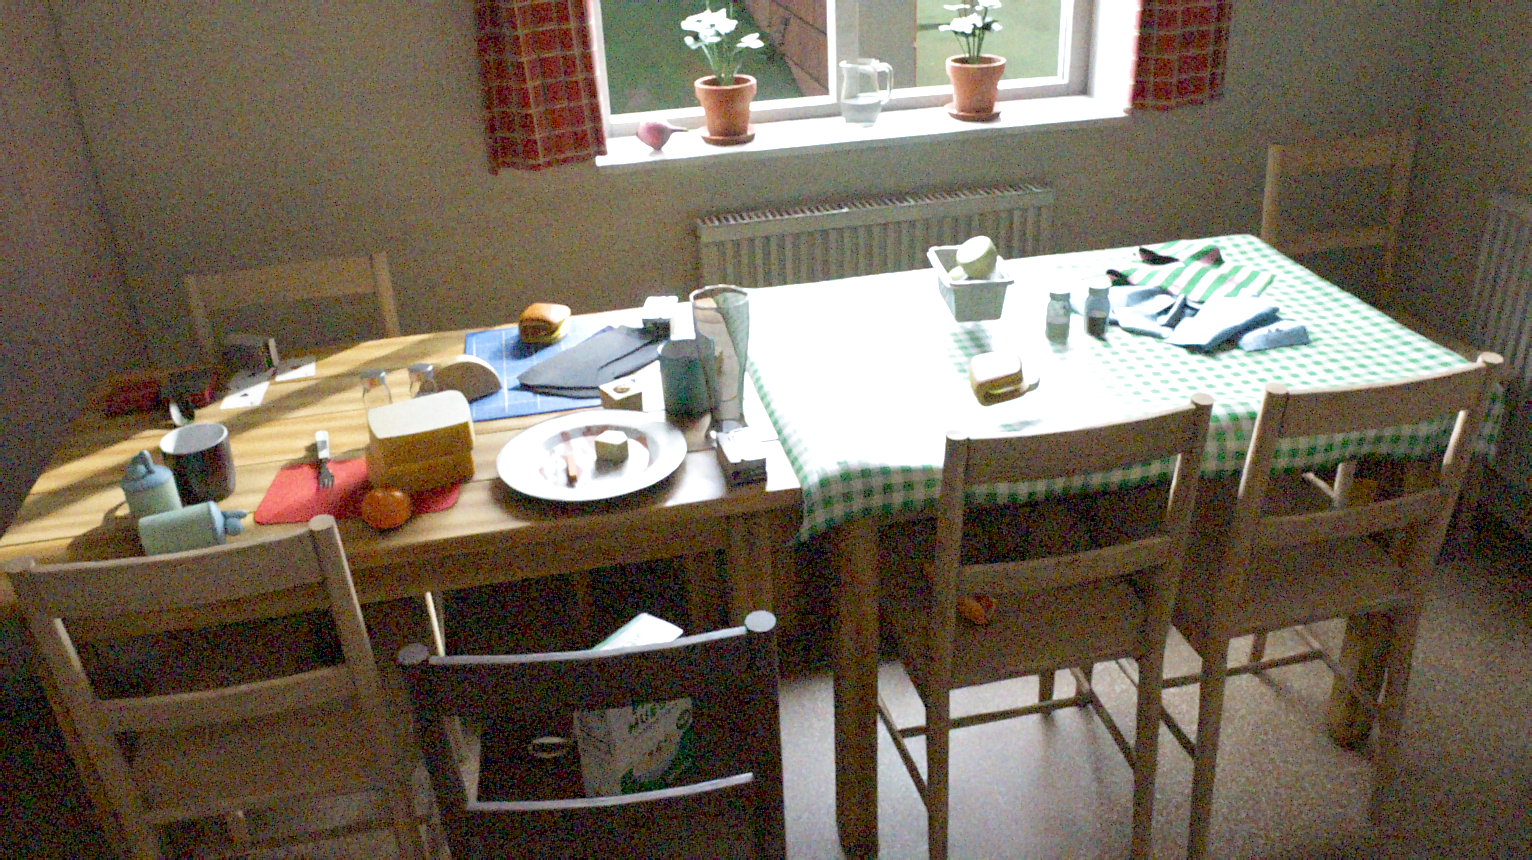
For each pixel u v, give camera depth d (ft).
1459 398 5.464
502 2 7.566
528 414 6.219
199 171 7.944
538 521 5.310
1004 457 5.071
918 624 6.121
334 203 8.225
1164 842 6.700
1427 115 9.591
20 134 6.630
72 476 5.850
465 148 8.246
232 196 8.061
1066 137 9.120
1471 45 9.017
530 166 7.953
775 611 8.284
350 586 4.774
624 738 4.844
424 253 8.509
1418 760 7.141
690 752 5.256
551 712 3.965
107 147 7.754
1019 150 9.089
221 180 8.000
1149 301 7.092
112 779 4.994
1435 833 6.637
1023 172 9.176
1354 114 9.534
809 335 6.945
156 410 6.467
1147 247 7.681
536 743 5.411
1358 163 8.952
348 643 4.880
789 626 8.366
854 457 5.566
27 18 6.911
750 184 8.779
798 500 5.501
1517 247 8.523
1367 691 7.089
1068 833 6.795
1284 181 9.675
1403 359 6.334
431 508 5.434
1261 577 6.337
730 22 8.508
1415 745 7.253
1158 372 6.340
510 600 9.016
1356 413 5.344
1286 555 6.503
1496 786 6.917
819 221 8.697
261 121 7.889
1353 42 9.251
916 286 7.502
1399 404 5.363
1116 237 9.588
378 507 5.236
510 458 5.686
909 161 8.950
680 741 5.169
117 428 6.295
